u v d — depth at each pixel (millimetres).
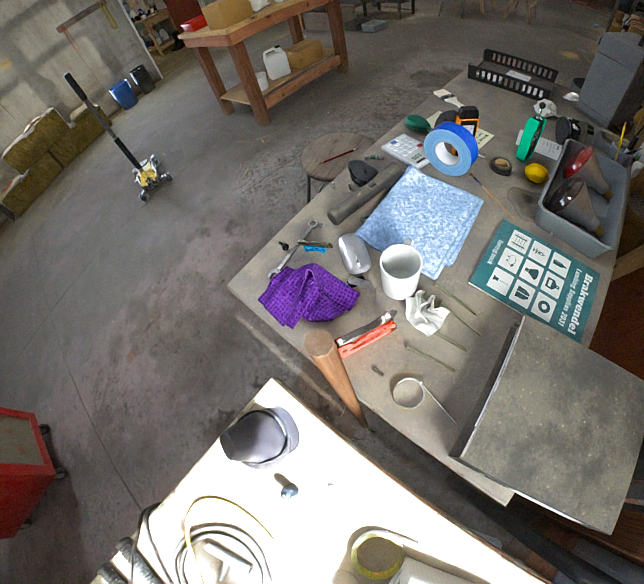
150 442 1217
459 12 3211
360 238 664
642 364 608
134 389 1356
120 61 2925
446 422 485
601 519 294
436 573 328
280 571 376
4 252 2391
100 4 2187
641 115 1297
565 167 649
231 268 1591
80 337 1577
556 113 781
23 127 2398
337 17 1962
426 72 2293
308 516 417
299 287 631
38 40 1953
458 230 638
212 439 1193
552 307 530
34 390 1457
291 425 488
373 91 2219
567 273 555
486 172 726
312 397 1220
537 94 837
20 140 2232
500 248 609
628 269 942
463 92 924
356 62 2561
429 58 2440
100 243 1949
